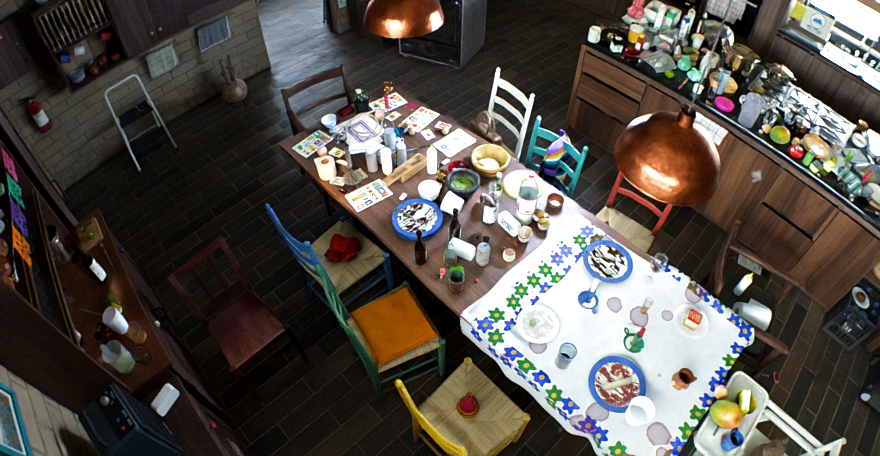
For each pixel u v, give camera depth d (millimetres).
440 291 2294
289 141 2961
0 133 2051
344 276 2719
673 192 1346
